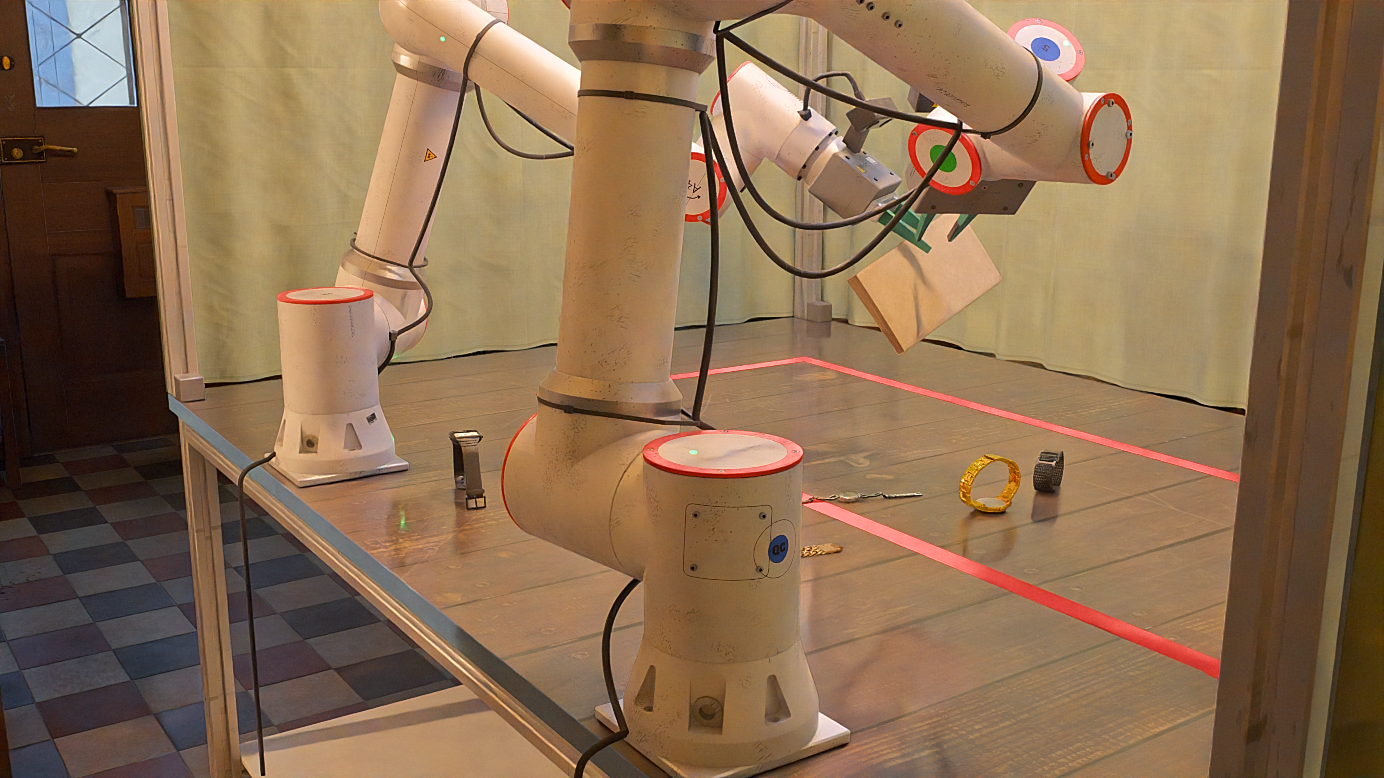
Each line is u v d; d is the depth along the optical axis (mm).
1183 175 2024
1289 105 484
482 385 2156
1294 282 492
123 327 4935
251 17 2087
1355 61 462
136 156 4839
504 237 2388
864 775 954
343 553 1466
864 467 1708
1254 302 1977
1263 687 534
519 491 1068
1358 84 462
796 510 952
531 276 2433
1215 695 1079
